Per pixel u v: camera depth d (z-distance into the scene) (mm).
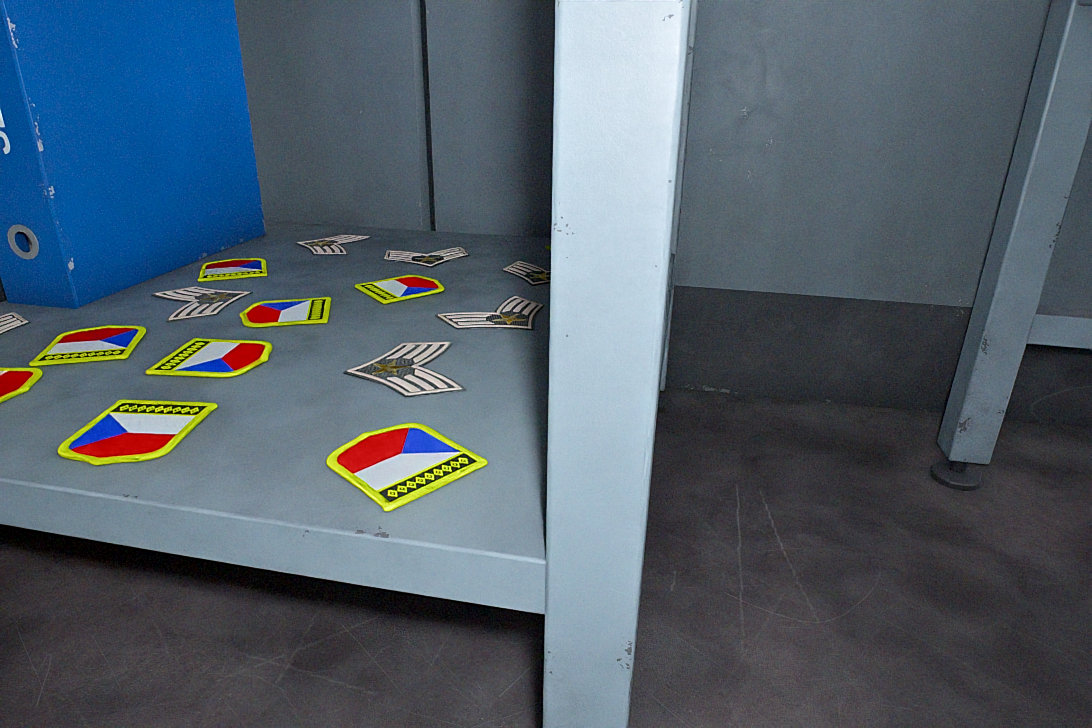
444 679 475
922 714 452
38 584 550
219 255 731
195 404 408
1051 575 580
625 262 230
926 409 860
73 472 342
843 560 597
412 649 499
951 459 692
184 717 441
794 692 468
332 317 558
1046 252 601
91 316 552
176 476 341
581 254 232
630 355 243
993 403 661
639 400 249
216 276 653
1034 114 576
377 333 527
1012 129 724
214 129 716
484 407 416
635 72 207
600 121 214
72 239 558
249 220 790
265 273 662
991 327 635
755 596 555
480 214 876
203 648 495
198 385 438
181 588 551
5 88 502
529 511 320
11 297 577
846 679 479
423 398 426
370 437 376
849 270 814
